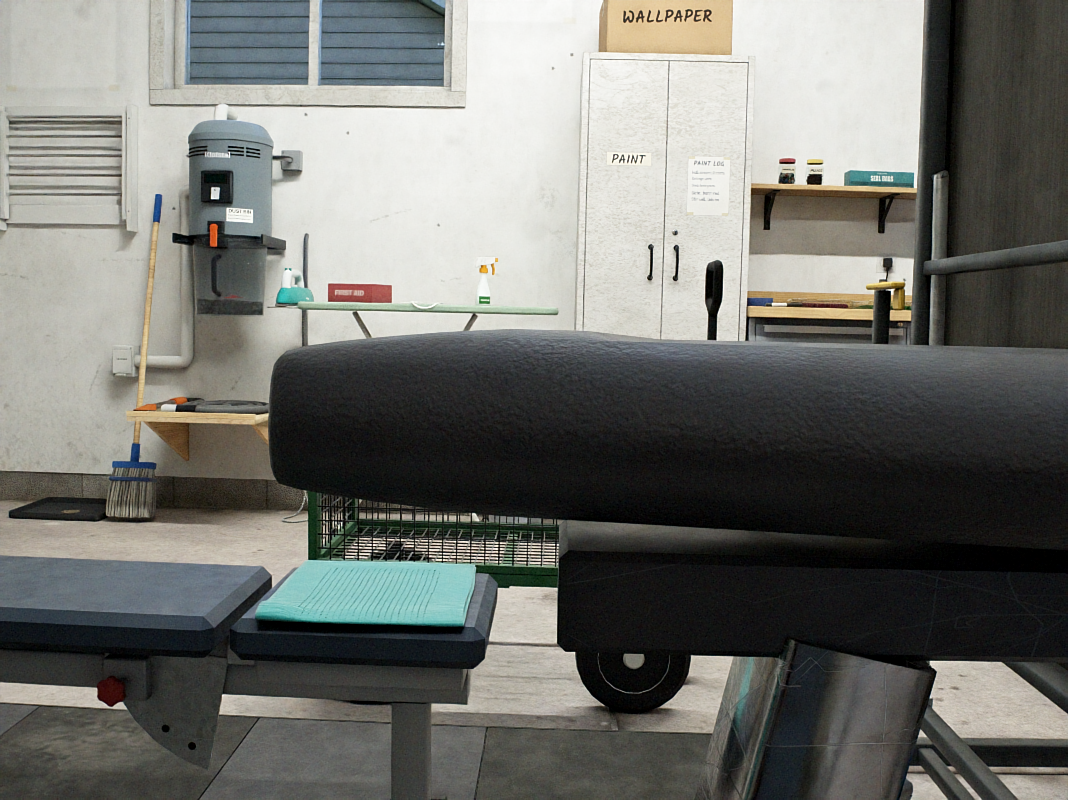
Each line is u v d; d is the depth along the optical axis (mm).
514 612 2768
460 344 223
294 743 1869
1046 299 1156
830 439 191
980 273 1345
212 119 3976
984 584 218
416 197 3979
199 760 1334
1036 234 1183
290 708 2050
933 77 1308
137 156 3988
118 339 4063
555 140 3944
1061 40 1124
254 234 3729
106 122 3990
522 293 3998
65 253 4040
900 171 3913
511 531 2460
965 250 1398
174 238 3686
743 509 202
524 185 3962
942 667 2378
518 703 2113
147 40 3957
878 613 219
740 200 3496
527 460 211
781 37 3883
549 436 209
